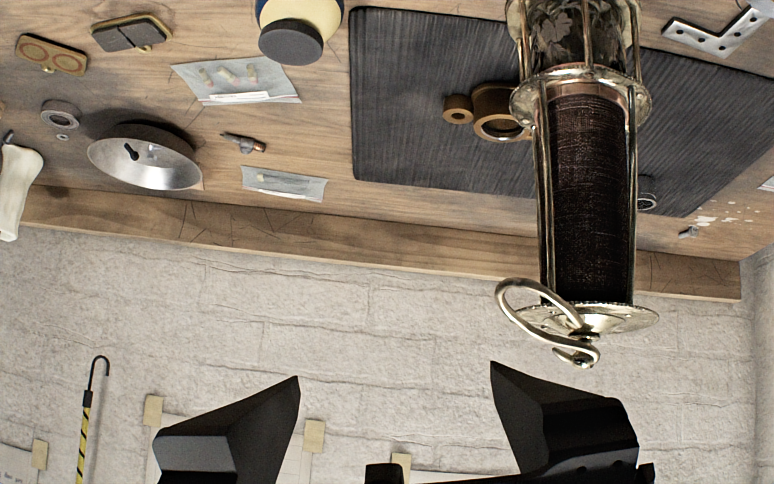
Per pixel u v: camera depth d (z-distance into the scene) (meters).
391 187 0.713
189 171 0.671
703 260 0.821
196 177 0.662
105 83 0.535
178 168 0.681
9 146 0.676
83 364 0.756
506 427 0.239
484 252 0.810
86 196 0.809
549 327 0.299
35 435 0.721
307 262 0.816
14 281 0.785
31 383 0.742
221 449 0.193
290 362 0.774
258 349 0.777
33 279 0.788
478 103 0.485
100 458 0.719
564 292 0.271
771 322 0.771
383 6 0.412
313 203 0.785
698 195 0.625
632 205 0.272
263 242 0.801
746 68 0.408
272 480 0.228
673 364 0.793
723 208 0.656
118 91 0.549
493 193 0.688
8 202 0.662
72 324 0.772
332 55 0.475
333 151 0.639
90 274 0.795
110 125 0.619
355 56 0.467
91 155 0.621
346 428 0.752
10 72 0.517
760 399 0.766
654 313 0.256
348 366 0.776
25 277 0.788
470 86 0.490
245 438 0.208
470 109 0.501
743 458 0.751
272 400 0.235
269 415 0.231
